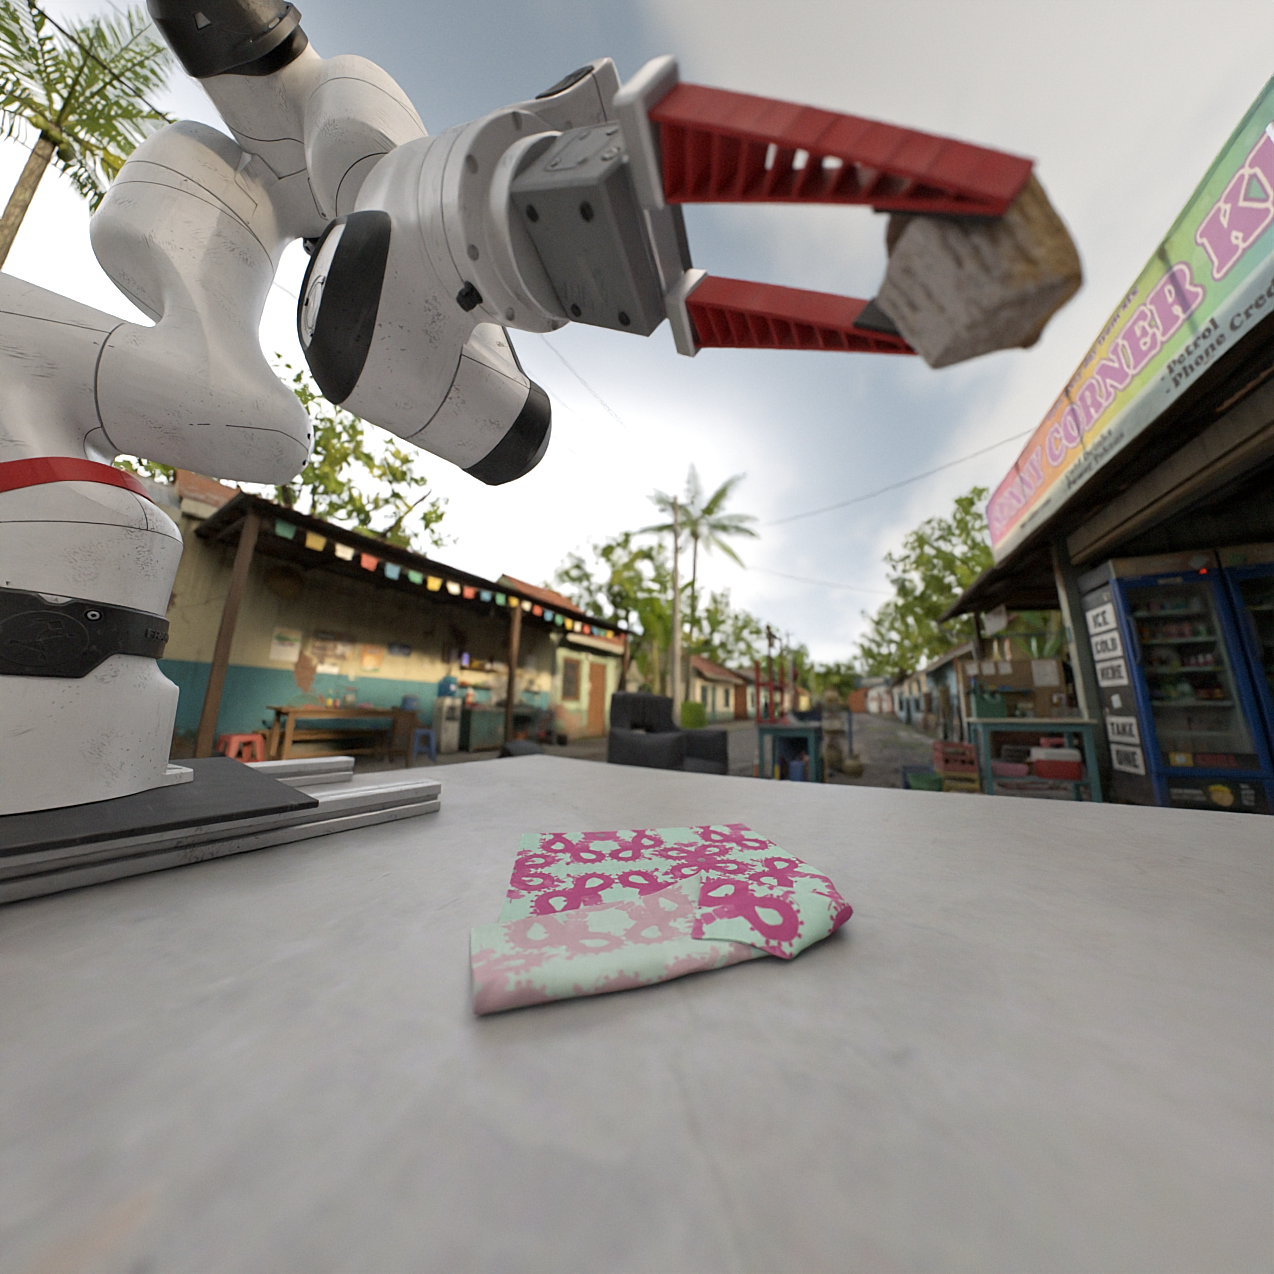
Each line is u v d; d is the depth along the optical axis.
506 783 0.535
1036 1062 0.106
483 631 7.351
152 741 0.261
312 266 0.197
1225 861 0.240
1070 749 3.176
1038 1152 0.082
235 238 0.301
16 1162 0.071
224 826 0.234
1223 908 0.183
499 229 0.152
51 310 0.221
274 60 0.263
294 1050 0.106
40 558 0.209
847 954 0.164
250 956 0.145
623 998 0.139
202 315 0.273
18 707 0.197
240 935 0.158
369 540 3.447
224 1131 0.083
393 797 0.338
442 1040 0.115
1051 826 0.332
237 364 0.289
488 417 0.263
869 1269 0.064
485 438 0.273
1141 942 0.160
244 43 0.248
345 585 5.190
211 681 2.456
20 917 0.152
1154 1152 0.080
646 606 12.102
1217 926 0.168
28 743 0.197
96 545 0.229
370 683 5.405
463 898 0.210
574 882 0.237
